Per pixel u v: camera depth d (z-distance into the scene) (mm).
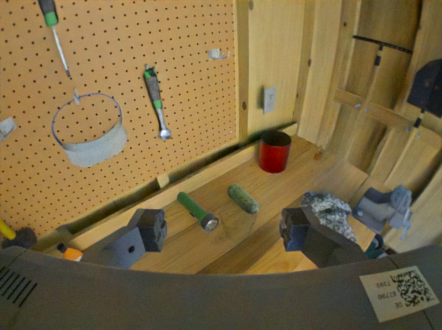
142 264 553
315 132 1406
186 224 658
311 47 788
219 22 476
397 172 1041
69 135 409
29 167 376
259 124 949
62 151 415
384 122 949
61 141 403
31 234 423
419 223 979
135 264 553
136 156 556
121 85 428
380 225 553
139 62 423
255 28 574
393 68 814
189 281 53
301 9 700
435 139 711
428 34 558
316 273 52
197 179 755
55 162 415
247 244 586
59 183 446
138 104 479
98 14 311
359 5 771
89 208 541
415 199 966
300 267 511
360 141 1209
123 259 83
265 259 507
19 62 264
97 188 527
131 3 334
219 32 494
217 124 678
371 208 575
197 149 685
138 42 395
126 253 84
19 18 219
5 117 293
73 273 51
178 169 793
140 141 539
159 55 441
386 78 877
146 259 566
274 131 816
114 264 70
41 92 323
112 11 323
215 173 800
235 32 606
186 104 565
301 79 924
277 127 1057
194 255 571
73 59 332
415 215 996
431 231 903
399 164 1011
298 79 939
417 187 939
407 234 1083
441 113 627
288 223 91
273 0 605
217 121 671
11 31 222
